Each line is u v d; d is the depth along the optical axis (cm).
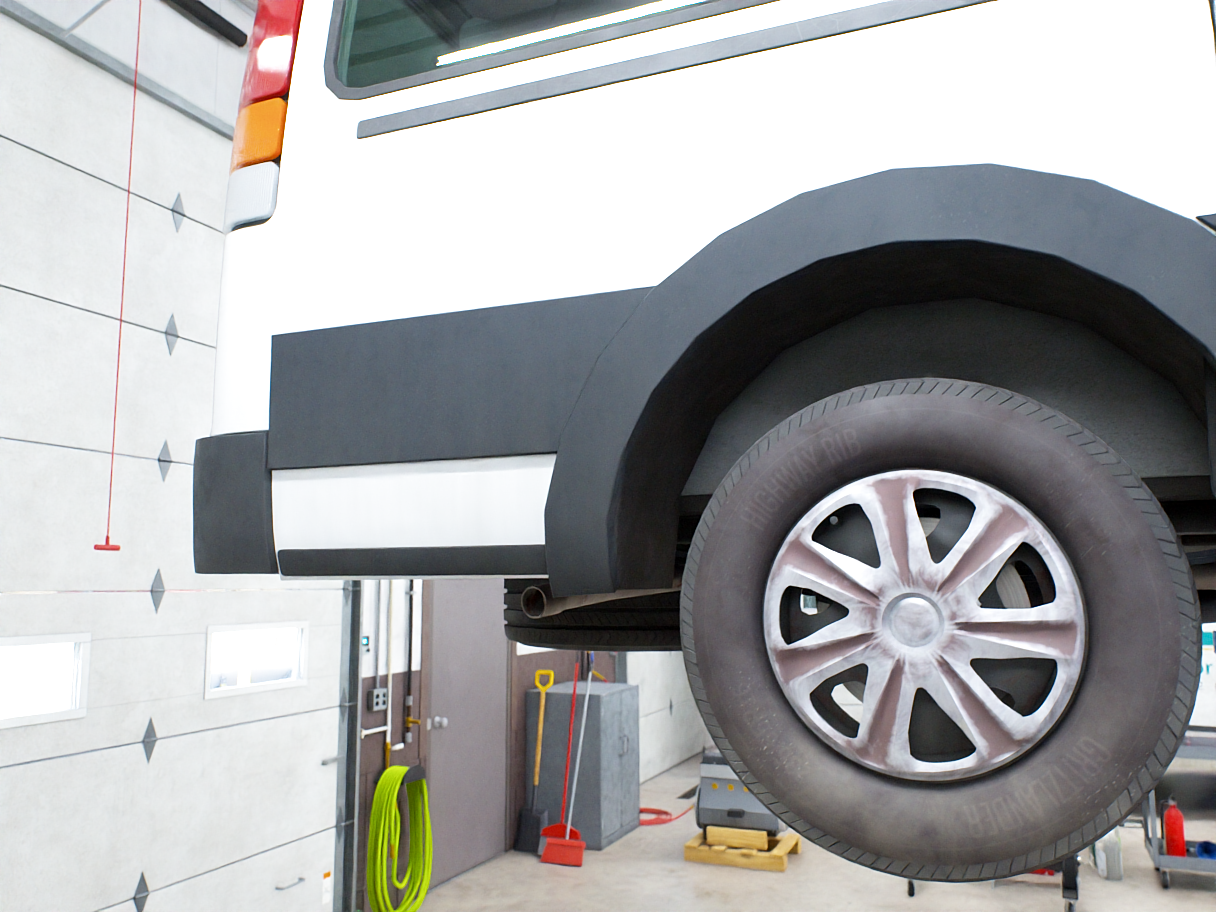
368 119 182.0
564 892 586.6
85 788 371.3
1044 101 133.9
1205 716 754.3
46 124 370.2
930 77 141.1
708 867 637.5
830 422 143.1
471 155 171.8
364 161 181.3
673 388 164.3
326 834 496.3
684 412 173.7
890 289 168.5
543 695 703.9
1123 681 124.4
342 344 174.5
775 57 151.4
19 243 357.6
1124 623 125.2
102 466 385.3
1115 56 131.2
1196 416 157.4
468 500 163.2
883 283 165.2
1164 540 125.6
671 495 186.4
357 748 516.2
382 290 174.1
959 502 140.2
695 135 154.3
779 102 149.9
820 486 144.0
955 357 173.4
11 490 349.9
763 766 141.2
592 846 679.9
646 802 826.6
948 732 136.8
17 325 355.2
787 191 146.6
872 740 136.7
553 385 156.9
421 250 171.9
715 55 155.2
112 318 395.3
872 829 134.2
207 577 432.2
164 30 432.2
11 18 359.1
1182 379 152.6
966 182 134.8
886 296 172.7
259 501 178.1
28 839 349.2
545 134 166.6
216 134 450.6
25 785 349.2
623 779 720.6
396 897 556.9
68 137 378.7
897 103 142.1
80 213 381.9
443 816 605.4
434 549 165.5
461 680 632.6
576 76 165.2
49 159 370.6
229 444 181.7
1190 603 123.8
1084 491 128.6
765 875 619.8
